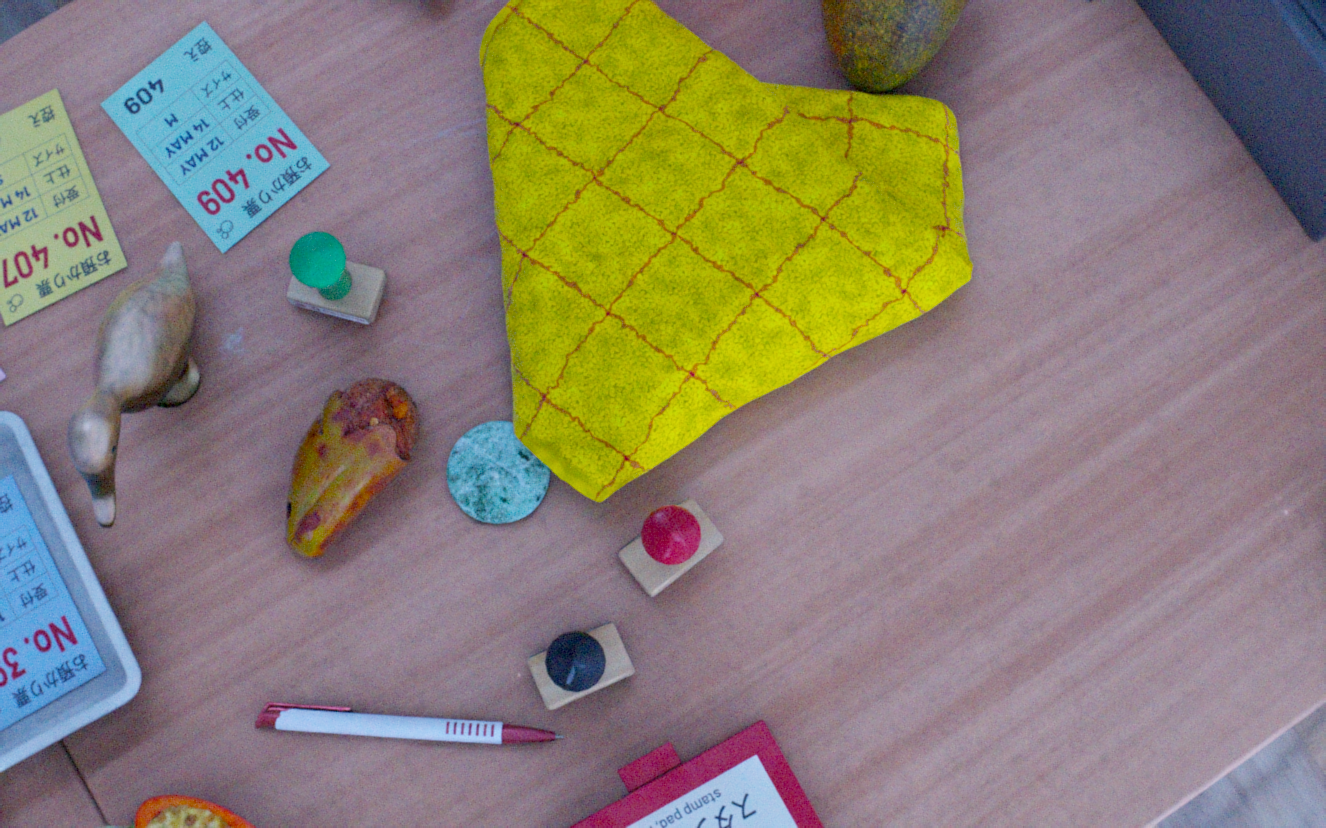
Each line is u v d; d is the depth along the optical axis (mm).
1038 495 752
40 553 744
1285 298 772
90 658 733
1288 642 737
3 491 750
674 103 756
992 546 747
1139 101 793
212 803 688
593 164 746
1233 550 746
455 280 776
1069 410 761
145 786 726
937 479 754
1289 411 760
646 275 728
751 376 730
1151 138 789
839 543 748
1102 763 726
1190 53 783
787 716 732
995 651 737
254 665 738
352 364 768
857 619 741
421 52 801
